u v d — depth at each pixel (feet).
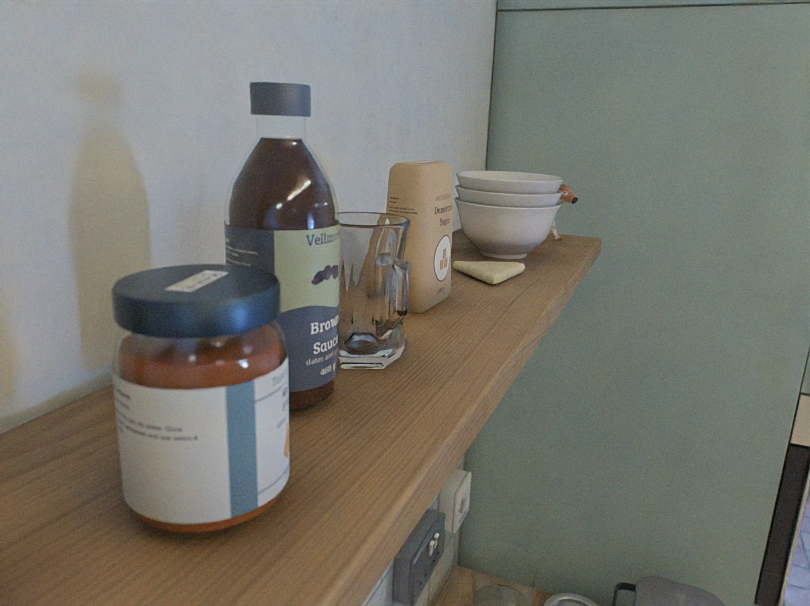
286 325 1.193
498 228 2.668
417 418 1.283
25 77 1.169
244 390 0.848
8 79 1.141
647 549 4.194
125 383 0.836
